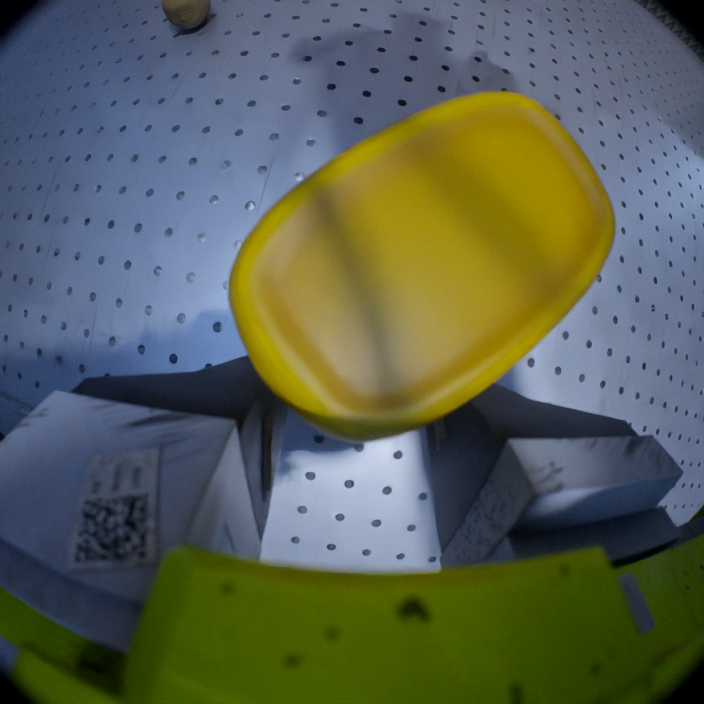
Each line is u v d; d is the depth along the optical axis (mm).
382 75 173
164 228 174
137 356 179
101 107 162
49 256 169
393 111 175
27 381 174
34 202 164
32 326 172
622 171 186
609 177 185
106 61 157
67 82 156
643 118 183
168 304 178
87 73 157
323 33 167
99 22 150
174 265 176
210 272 178
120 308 176
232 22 162
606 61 177
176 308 178
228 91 168
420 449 191
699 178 190
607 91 180
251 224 177
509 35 173
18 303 170
